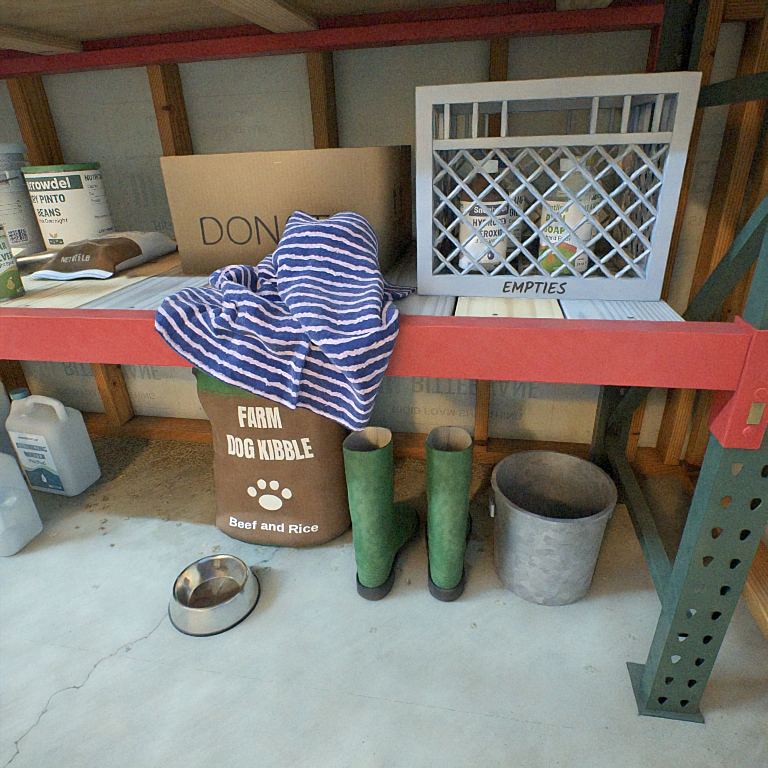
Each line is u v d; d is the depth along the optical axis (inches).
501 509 40.13
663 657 30.81
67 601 43.01
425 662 36.88
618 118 45.39
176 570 45.87
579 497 44.34
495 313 26.07
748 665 35.57
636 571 43.81
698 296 30.36
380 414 63.22
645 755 30.65
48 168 41.00
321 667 36.82
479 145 25.56
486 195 28.54
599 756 30.72
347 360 23.77
